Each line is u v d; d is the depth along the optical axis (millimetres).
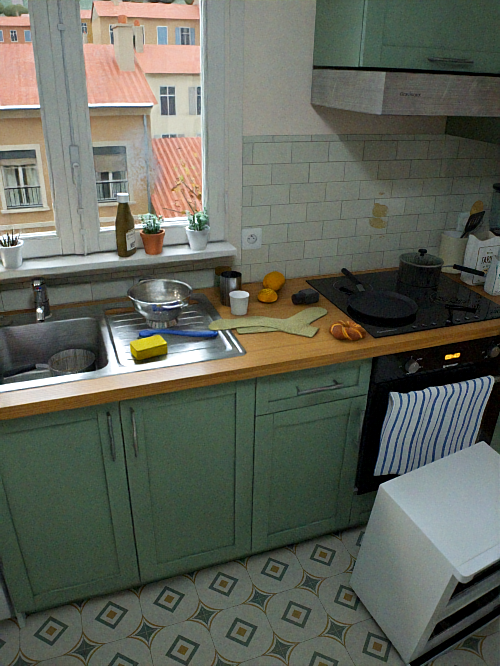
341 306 1903
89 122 1659
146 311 1670
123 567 1736
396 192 2154
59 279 1842
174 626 1756
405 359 1728
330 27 1666
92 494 1574
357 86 1574
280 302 1938
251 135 1859
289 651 1686
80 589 1715
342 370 1698
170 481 1654
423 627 1515
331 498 1951
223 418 1618
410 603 1550
